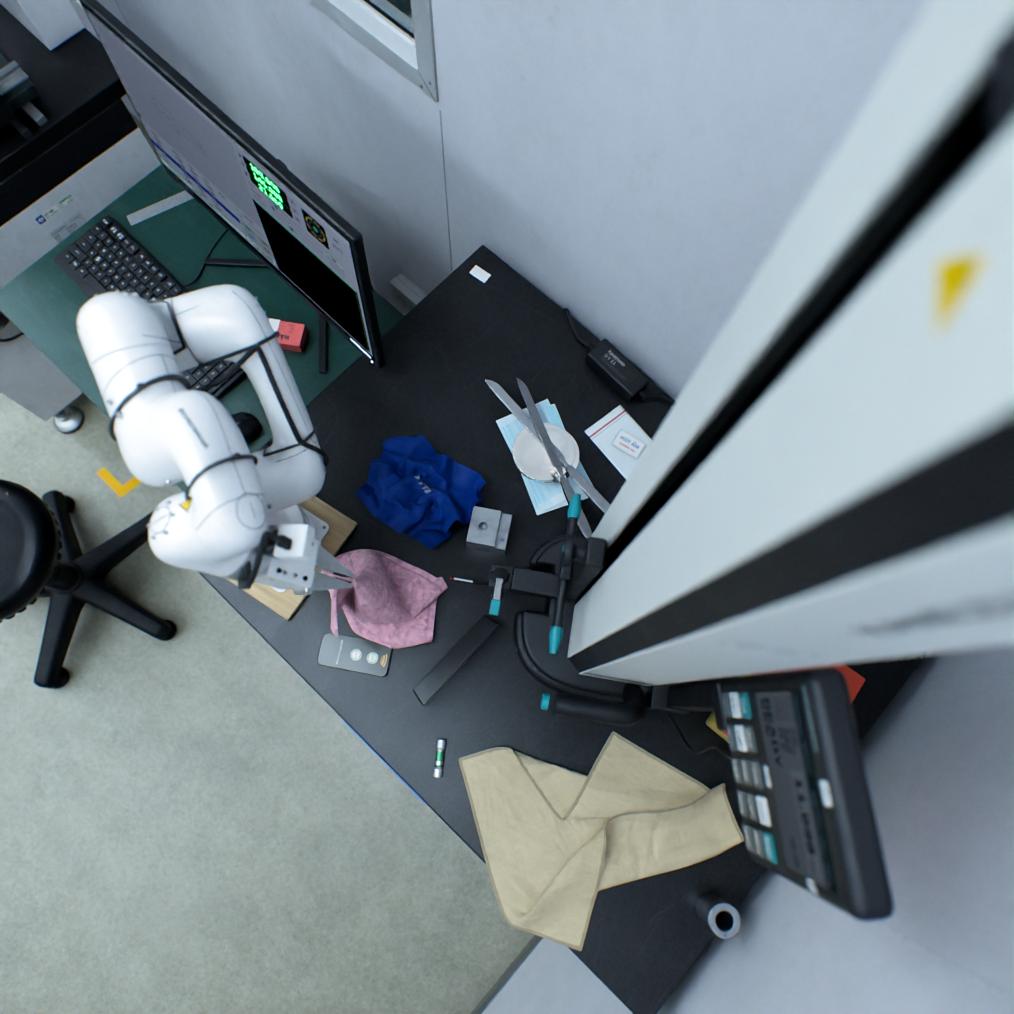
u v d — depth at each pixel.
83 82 1.484
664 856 1.029
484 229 1.297
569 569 0.914
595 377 1.240
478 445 1.203
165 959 1.760
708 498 0.413
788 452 0.299
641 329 1.170
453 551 1.153
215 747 1.893
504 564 1.149
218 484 0.695
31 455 2.098
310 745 1.899
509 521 1.127
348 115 1.345
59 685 1.911
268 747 1.895
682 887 1.029
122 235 1.361
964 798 0.833
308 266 1.089
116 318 0.709
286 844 1.834
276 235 1.094
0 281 1.612
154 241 1.387
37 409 1.964
